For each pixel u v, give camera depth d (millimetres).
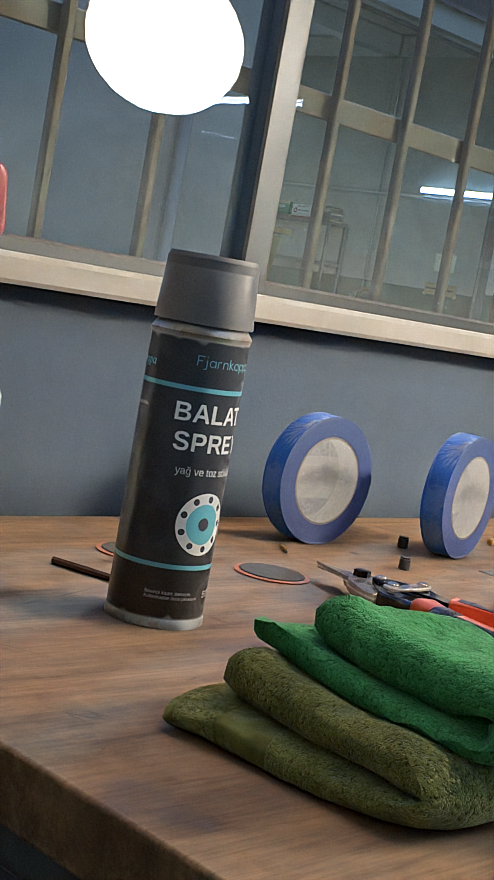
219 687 707
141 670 764
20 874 650
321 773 615
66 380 1168
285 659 677
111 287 1131
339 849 564
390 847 576
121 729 662
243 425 1331
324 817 596
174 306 844
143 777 605
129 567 862
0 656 744
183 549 857
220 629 886
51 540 1065
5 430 1134
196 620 877
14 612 838
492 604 1124
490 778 607
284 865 538
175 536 854
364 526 1406
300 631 688
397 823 594
